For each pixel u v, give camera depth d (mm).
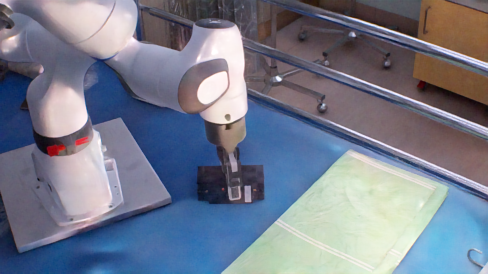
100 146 1266
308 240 1146
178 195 1273
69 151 1179
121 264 1121
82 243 1162
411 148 2576
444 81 2780
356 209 1209
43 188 1256
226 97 1107
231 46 1067
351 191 1252
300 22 3544
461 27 2593
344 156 1344
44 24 795
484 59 2589
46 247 1154
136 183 1280
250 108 1533
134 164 1331
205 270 1111
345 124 2728
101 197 1203
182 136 1444
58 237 1164
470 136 2630
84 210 1194
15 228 1173
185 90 1007
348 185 1267
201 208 1240
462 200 1238
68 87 1125
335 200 1232
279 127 1464
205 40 1043
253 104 1549
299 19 3576
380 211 1201
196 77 1008
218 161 1364
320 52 3254
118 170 1315
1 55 1093
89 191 1184
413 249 1132
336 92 2939
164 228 1196
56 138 1176
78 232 1181
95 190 1190
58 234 1161
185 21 1669
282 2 1420
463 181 1326
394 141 2619
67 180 1175
